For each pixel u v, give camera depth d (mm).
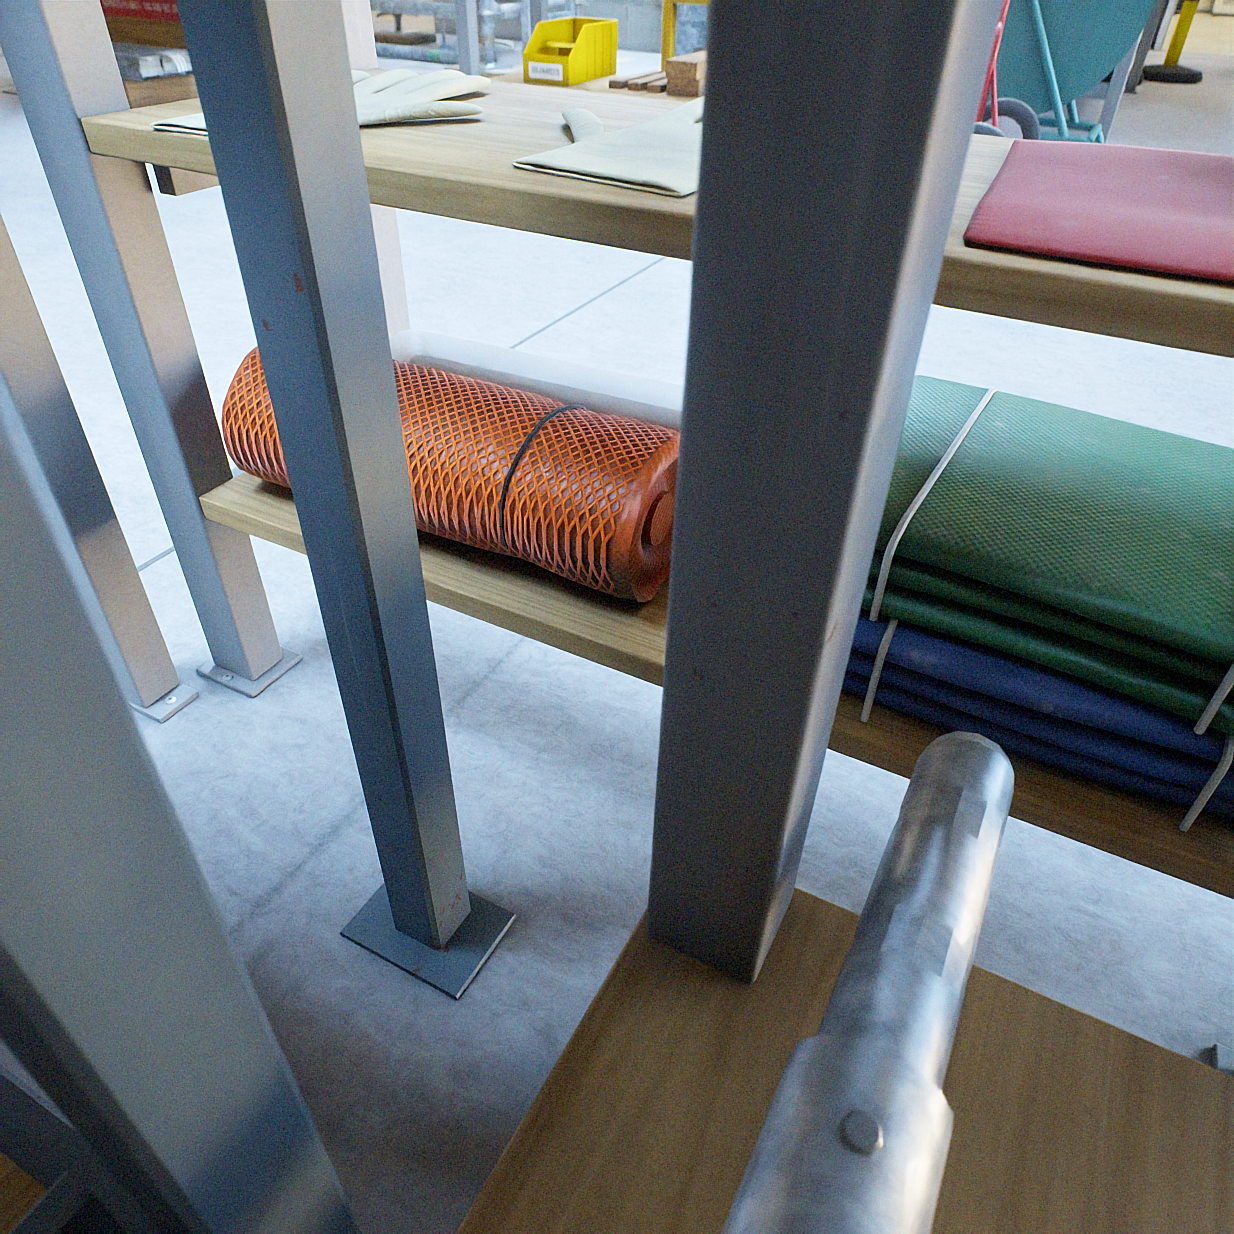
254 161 313
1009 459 526
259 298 349
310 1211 287
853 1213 218
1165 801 474
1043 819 478
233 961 212
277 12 285
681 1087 334
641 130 509
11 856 151
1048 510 482
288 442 388
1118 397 1358
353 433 376
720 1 178
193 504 699
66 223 588
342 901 644
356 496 391
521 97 622
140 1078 196
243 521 683
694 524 252
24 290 589
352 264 346
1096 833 466
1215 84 4058
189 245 1853
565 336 1503
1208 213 388
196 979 203
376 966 605
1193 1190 310
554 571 583
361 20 694
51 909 161
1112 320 336
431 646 481
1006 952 624
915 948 282
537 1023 577
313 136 312
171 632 876
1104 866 682
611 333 1518
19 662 141
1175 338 330
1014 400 593
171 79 3050
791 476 229
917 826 325
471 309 1594
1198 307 321
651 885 361
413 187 449
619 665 570
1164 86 3973
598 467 548
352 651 455
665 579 621
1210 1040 578
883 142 178
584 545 548
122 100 553
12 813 148
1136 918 647
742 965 361
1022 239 354
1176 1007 595
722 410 228
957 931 291
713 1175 311
